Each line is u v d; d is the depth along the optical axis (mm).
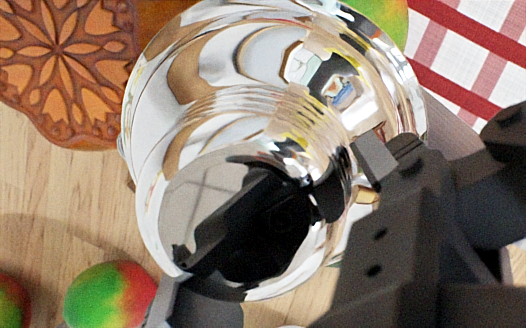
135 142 182
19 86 485
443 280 100
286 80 167
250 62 169
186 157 131
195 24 195
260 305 578
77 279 558
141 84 201
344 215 143
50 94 478
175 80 173
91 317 529
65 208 607
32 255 651
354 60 178
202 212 134
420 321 73
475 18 411
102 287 540
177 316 134
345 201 143
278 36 173
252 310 584
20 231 642
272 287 140
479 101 432
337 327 73
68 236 622
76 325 533
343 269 90
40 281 664
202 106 147
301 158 134
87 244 618
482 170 115
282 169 132
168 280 152
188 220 135
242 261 138
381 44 198
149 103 177
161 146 136
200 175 132
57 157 583
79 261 632
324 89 170
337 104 170
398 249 85
